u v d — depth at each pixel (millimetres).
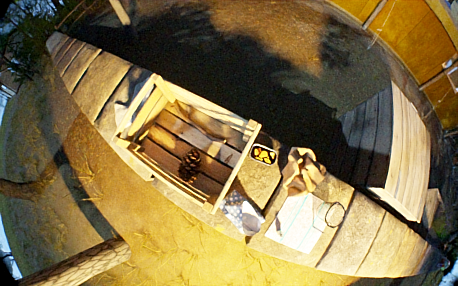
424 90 1703
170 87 517
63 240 835
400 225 481
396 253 423
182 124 599
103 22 1934
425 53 1066
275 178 567
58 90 1494
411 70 1771
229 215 518
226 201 535
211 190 542
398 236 461
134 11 1920
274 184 562
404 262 374
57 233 844
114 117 613
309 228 515
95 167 1221
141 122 512
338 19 1978
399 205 485
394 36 1582
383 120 674
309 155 579
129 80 664
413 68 1675
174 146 577
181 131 592
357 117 1025
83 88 661
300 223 521
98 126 600
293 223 521
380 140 653
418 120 587
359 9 1764
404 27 1168
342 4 1957
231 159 571
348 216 524
